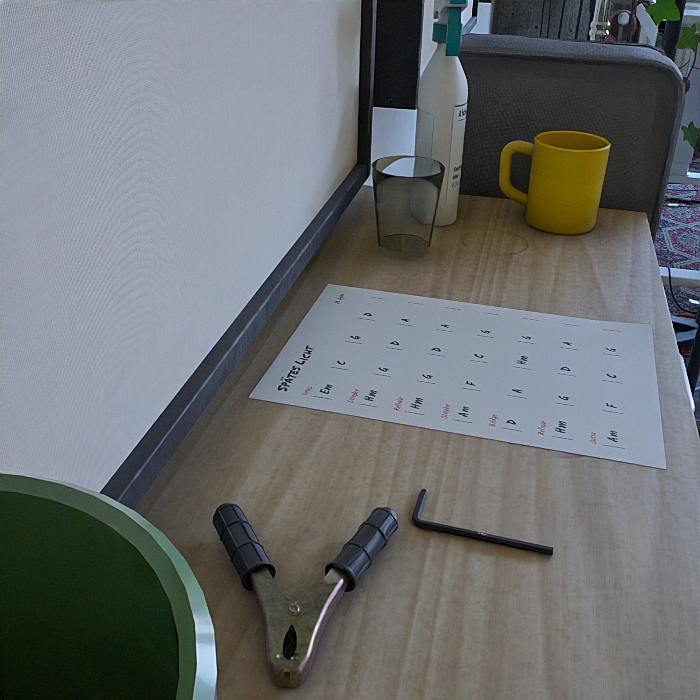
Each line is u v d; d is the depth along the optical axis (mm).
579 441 572
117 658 130
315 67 715
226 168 535
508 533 489
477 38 998
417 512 497
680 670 406
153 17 409
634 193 1003
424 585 451
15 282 325
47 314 351
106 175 384
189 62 457
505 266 835
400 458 551
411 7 1196
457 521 497
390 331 706
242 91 546
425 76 877
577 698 390
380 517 469
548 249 877
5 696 143
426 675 400
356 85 892
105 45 368
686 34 1371
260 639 416
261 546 455
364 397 614
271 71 599
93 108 365
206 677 93
